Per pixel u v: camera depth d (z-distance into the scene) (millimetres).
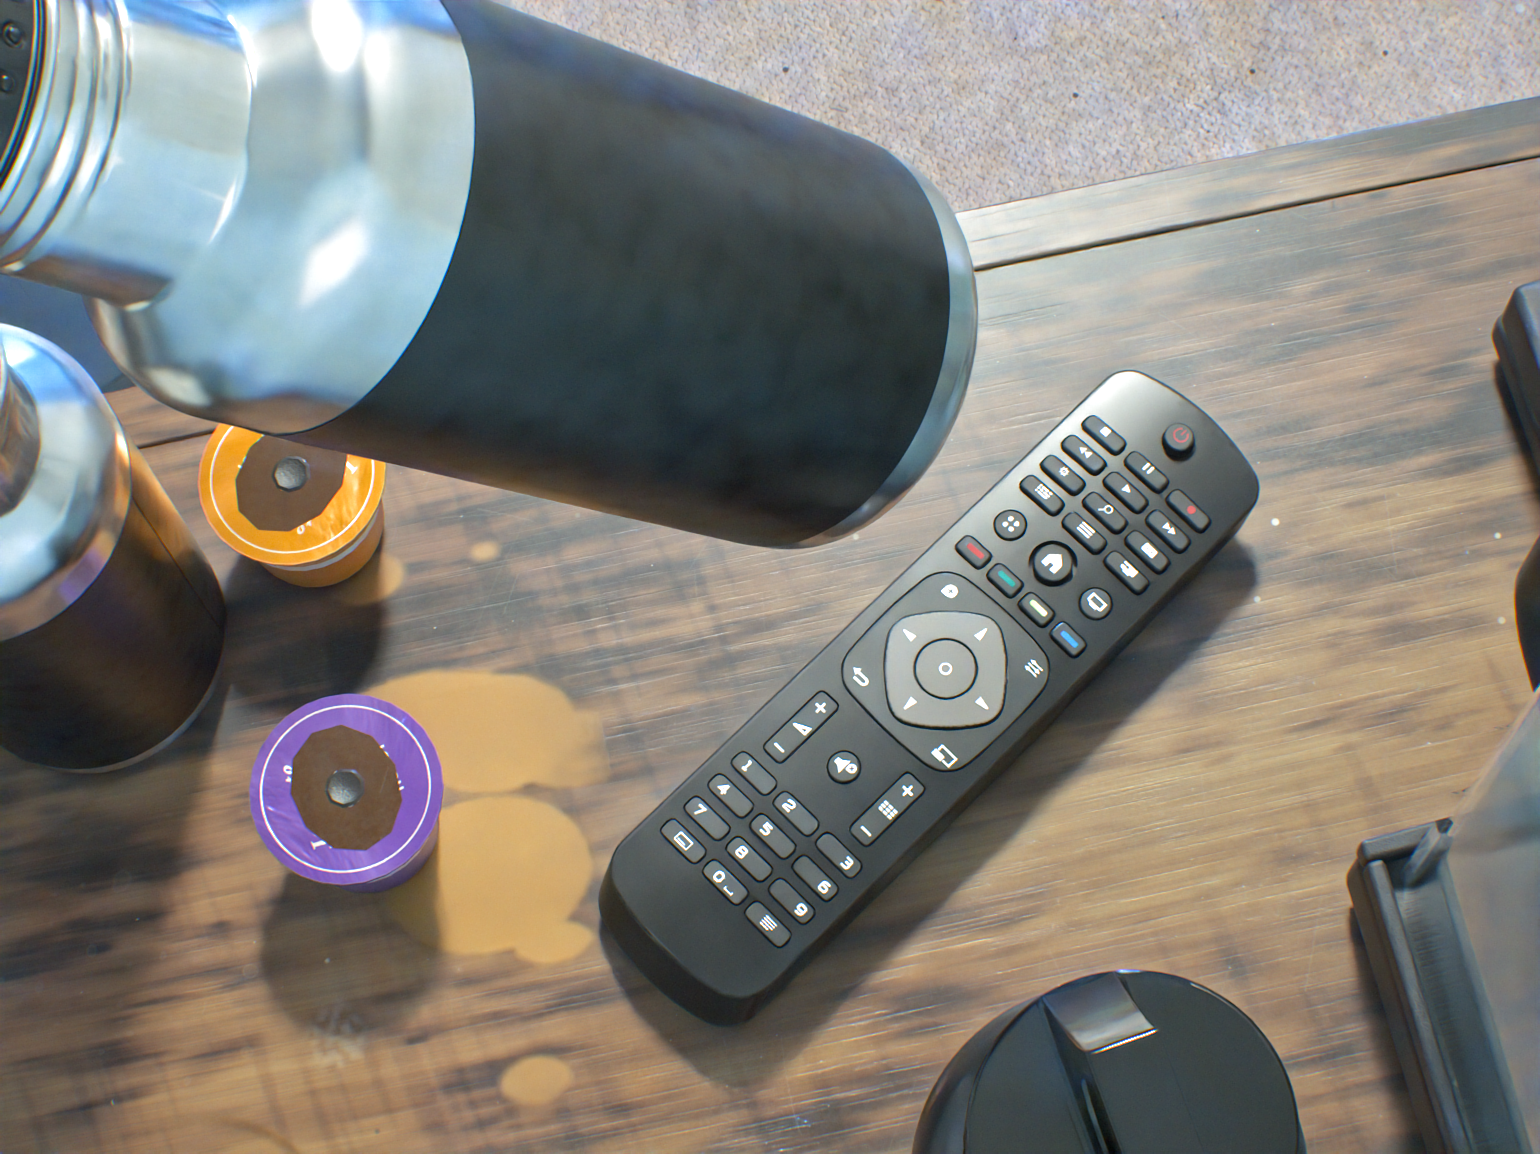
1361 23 1776
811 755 732
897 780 731
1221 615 764
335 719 725
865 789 729
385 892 749
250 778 721
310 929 747
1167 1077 483
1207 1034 513
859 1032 733
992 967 737
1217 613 764
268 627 772
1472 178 800
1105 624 741
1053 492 752
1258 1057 512
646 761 757
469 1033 737
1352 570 766
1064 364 787
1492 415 778
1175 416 757
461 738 760
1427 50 1769
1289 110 1759
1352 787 748
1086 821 748
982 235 799
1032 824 748
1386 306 789
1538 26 1772
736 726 759
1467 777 748
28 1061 738
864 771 731
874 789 729
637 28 1792
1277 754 752
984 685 735
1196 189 802
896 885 745
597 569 774
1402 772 749
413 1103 732
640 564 774
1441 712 753
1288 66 1768
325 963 744
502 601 772
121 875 753
